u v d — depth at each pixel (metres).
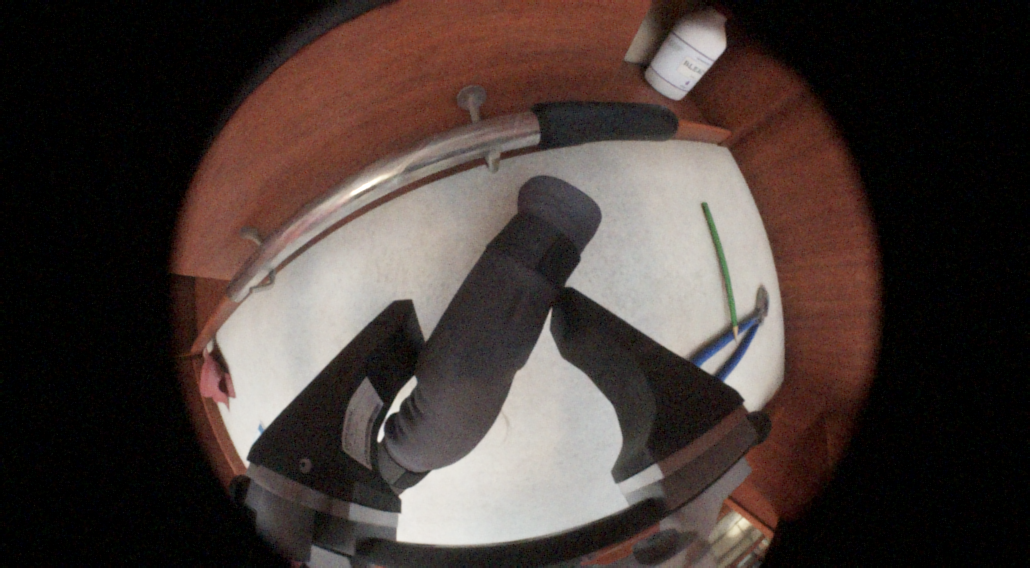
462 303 0.079
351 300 0.149
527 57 0.069
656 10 0.075
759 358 0.184
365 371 0.054
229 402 0.110
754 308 0.185
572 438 0.159
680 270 0.174
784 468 0.140
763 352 0.186
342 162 0.089
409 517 0.140
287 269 0.142
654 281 0.171
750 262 0.188
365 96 0.058
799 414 0.144
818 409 0.105
